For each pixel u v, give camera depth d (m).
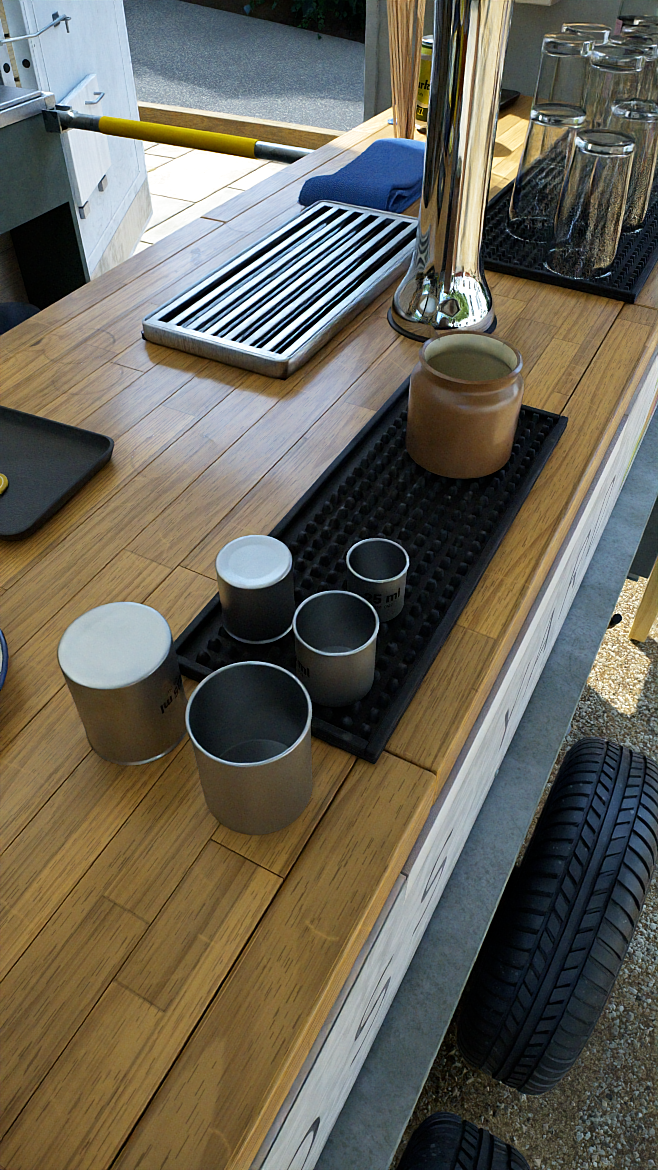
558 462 0.559
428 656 0.423
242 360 0.637
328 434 0.583
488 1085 1.442
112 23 2.466
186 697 0.417
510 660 0.486
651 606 2.075
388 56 1.393
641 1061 1.463
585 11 1.209
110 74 2.470
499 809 0.724
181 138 1.585
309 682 0.393
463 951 0.635
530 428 0.577
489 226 0.836
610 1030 1.504
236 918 0.335
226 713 0.373
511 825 0.712
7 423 0.588
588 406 0.609
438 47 0.543
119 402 0.614
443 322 0.664
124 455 0.566
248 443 0.575
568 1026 1.083
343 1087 0.498
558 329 0.696
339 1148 0.539
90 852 0.356
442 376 0.481
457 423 0.493
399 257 0.759
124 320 0.709
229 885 0.346
